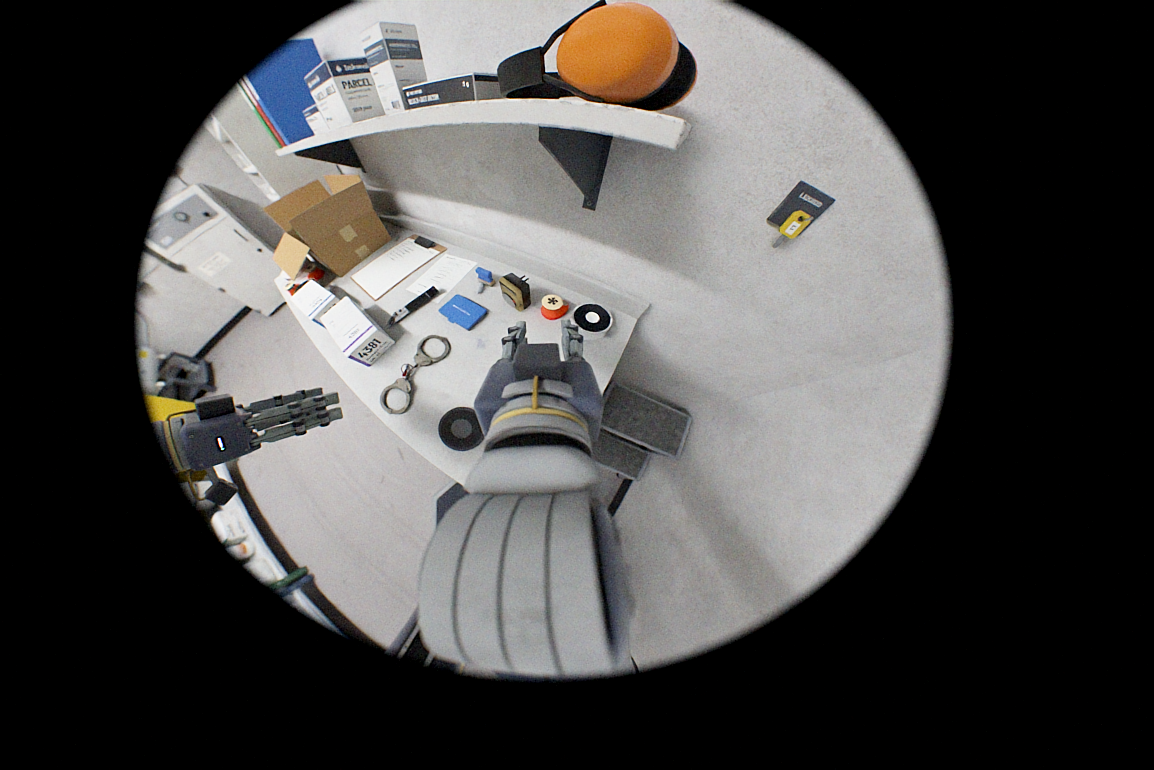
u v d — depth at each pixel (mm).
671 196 281
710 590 226
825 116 91
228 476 584
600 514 54
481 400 124
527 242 552
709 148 195
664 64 74
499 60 191
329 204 424
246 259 1061
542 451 85
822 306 246
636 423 757
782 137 135
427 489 901
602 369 463
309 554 540
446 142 370
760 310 339
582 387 133
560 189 372
